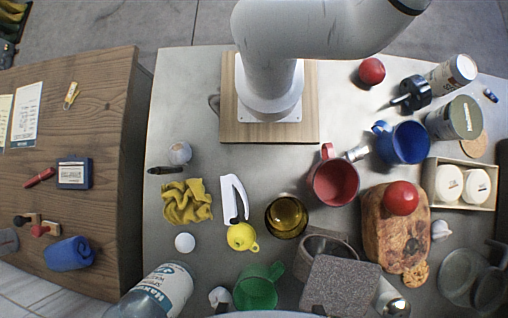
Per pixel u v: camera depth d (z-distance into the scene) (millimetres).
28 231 544
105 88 542
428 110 469
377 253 372
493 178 406
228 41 1441
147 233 509
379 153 460
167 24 1491
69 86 555
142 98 624
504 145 412
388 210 351
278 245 482
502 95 448
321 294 298
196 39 1462
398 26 167
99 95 542
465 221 443
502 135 443
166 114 521
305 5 202
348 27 204
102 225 520
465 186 428
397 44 1343
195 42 1461
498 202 434
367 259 463
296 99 406
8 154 568
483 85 456
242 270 464
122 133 534
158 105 524
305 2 202
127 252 565
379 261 370
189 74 522
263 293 474
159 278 392
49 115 557
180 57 528
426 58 1318
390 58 484
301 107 474
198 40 1460
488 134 448
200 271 493
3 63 1525
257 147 499
